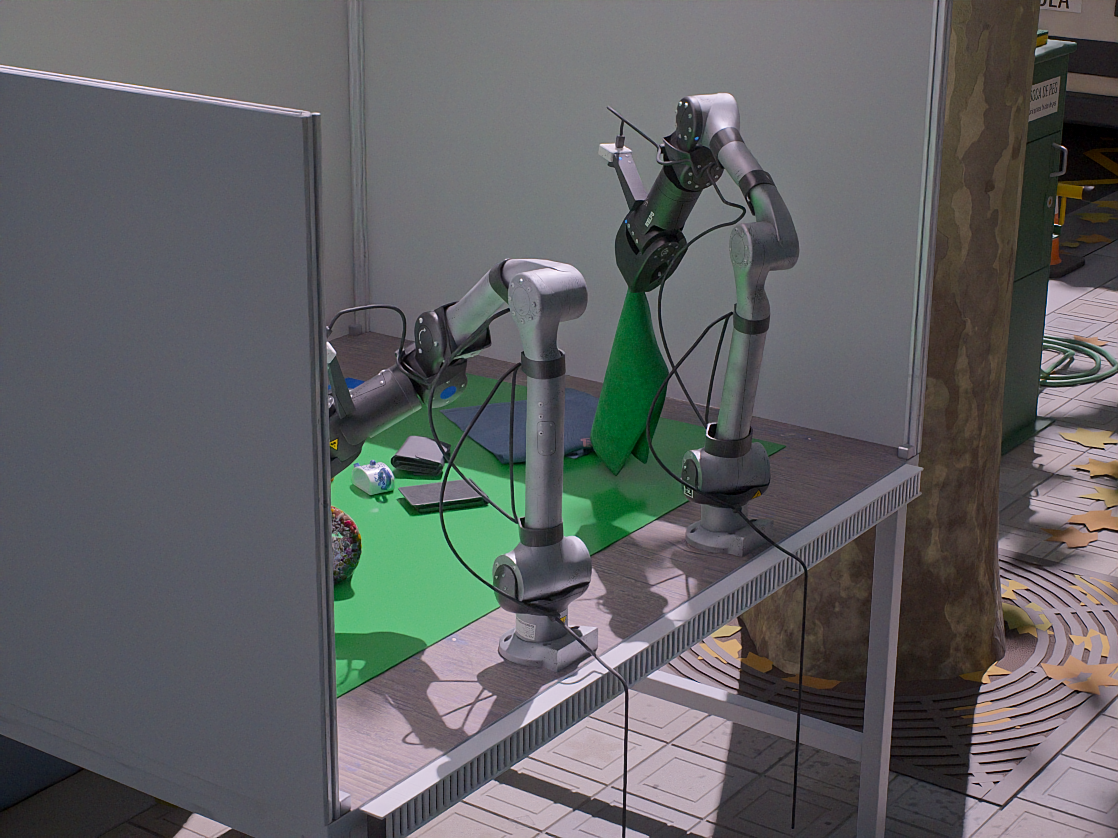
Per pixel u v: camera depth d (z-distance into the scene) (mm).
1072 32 8203
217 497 2121
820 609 4117
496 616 2663
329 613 2098
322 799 2150
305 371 2002
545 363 2422
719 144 2746
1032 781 3748
